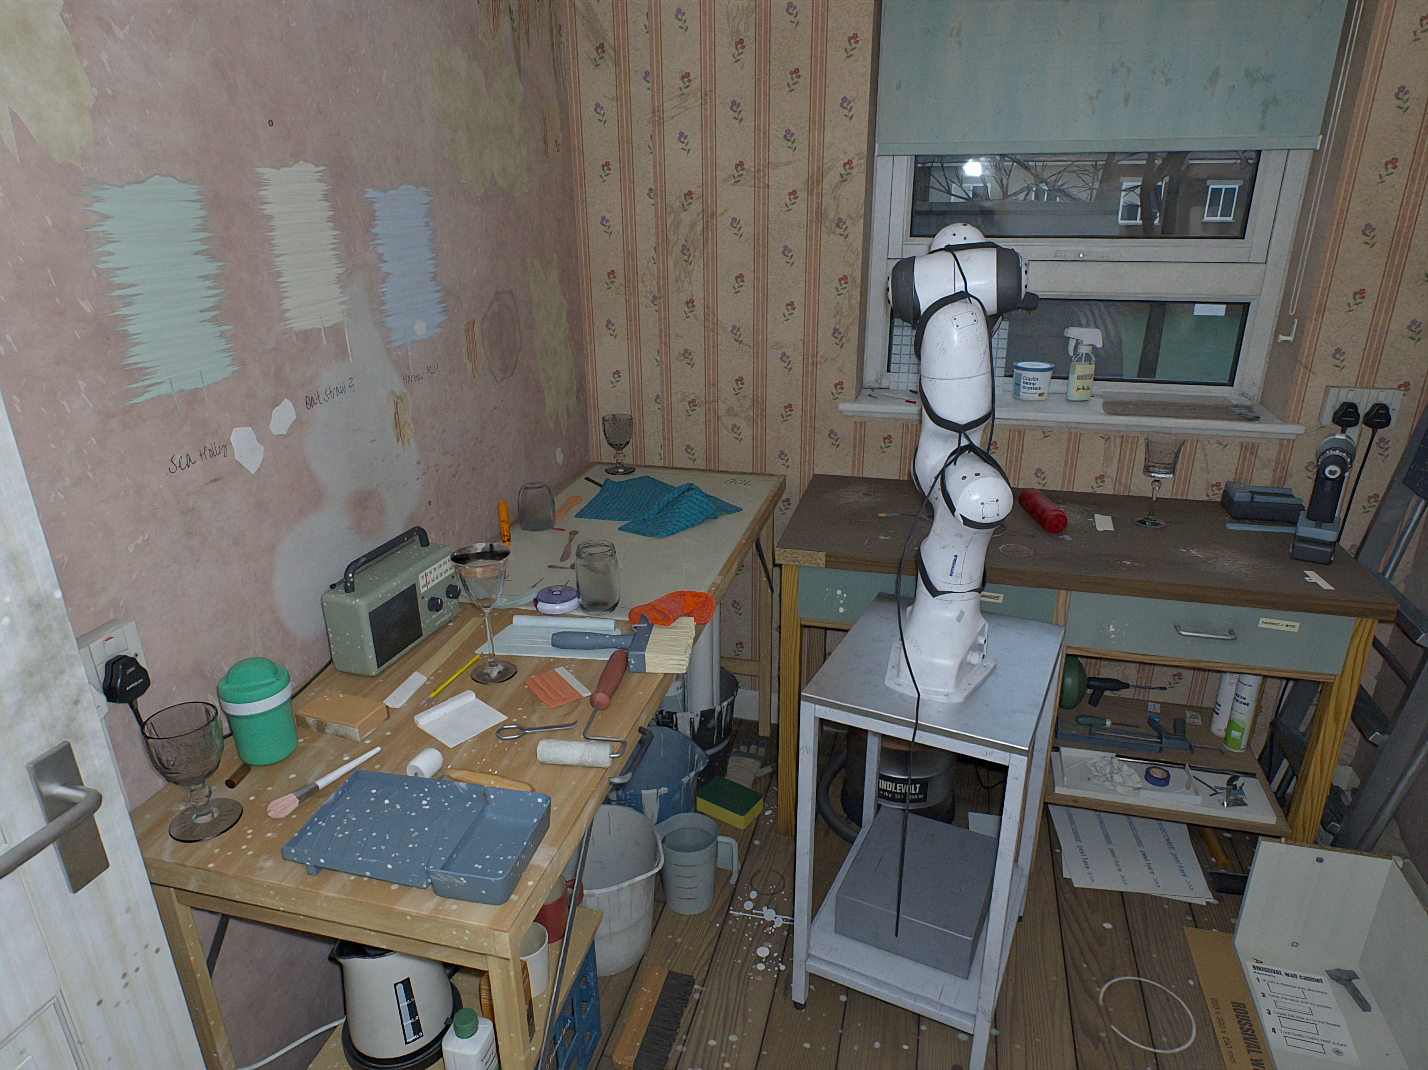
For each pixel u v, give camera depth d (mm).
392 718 1357
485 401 1995
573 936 1607
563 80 2225
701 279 2348
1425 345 1997
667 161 2263
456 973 1535
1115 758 2100
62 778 878
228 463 1295
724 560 1902
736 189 2245
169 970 1034
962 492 1420
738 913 2049
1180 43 1977
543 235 2201
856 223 2203
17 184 975
